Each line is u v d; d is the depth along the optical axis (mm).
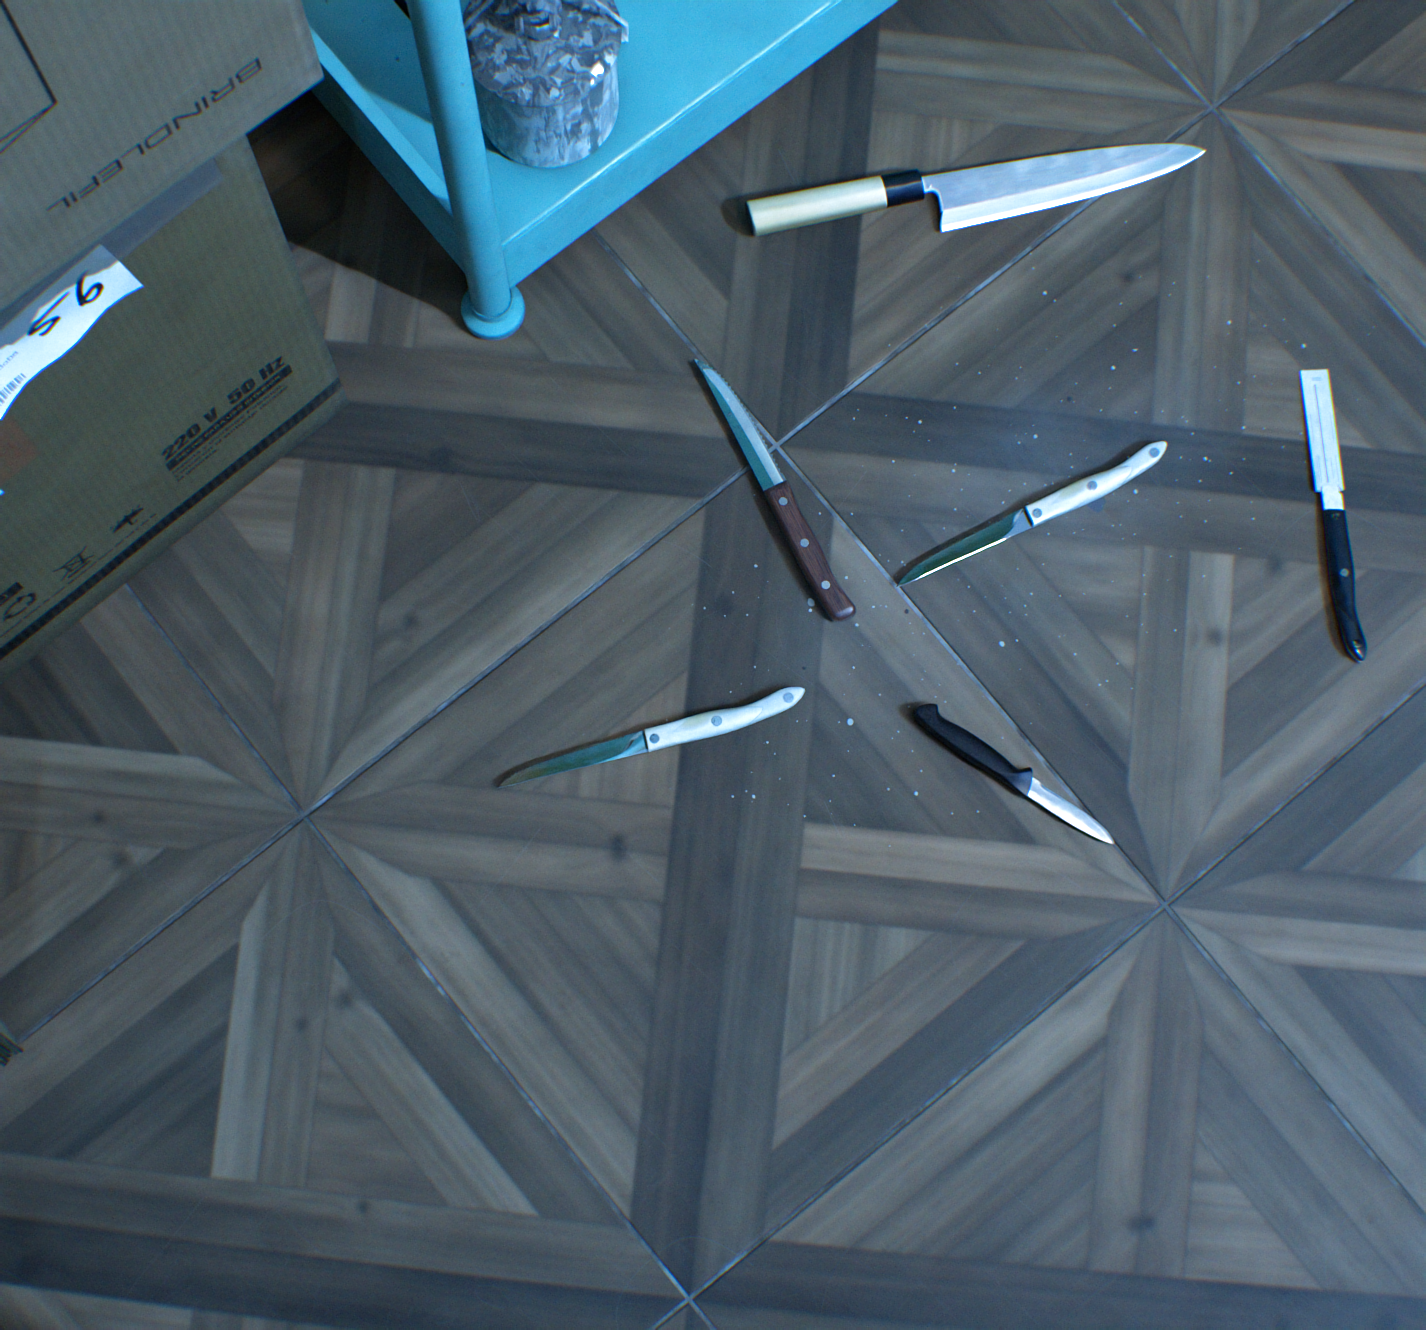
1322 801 2088
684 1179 2025
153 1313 2000
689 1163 2027
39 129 1413
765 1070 2042
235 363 1909
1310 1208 2021
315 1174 2024
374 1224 2016
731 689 2105
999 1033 2049
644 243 2183
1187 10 2231
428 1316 2001
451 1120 2033
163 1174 2023
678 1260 2012
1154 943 2064
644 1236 2015
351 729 2097
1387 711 2105
